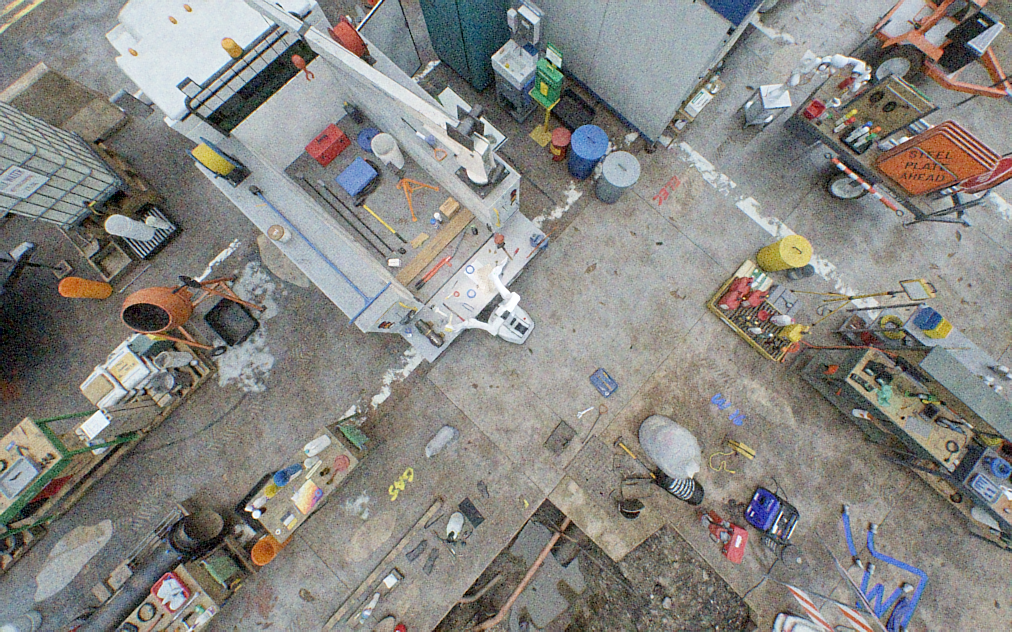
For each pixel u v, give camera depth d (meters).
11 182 3.595
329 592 4.226
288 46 3.253
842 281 4.841
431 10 4.315
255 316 4.677
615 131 5.116
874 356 3.823
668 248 4.878
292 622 4.176
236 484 4.383
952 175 3.835
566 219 4.919
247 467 4.413
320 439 3.575
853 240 4.926
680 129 4.660
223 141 3.313
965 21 4.282
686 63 3.658
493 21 4.233
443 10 4.126
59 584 4.202
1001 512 3.631
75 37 5.225
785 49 5.338
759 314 4.582
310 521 4.334
